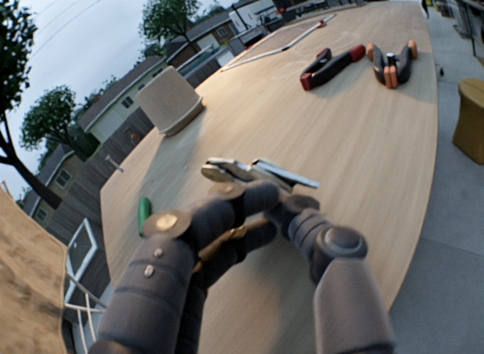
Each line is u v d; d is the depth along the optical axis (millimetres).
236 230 128
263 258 155
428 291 592
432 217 765
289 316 116
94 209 2052
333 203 154
